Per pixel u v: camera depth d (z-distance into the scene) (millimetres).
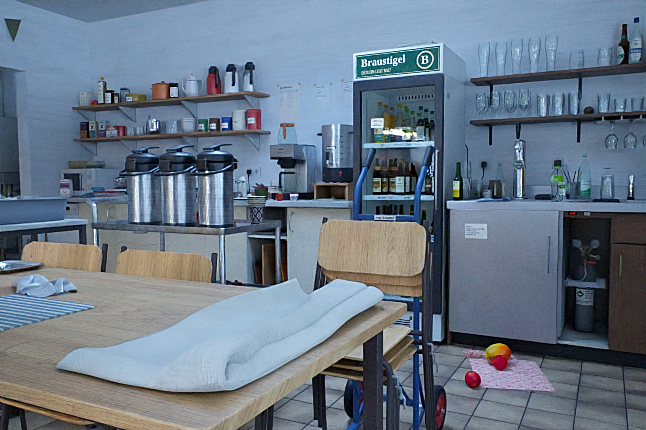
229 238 4261
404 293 2085
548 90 3703
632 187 3437
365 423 1372
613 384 2841
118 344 1015
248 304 1265
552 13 3664
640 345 3003
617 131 3534
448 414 2478
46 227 2562
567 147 3671
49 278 1774
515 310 3262
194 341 1043
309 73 4511
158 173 2410
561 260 3175
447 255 3578
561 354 3261
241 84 4821
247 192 4640
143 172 2495
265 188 4238
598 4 3541
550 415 2469
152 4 5029
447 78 3460
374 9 4224
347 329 1150
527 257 3214
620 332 3042
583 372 3016
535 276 3200
